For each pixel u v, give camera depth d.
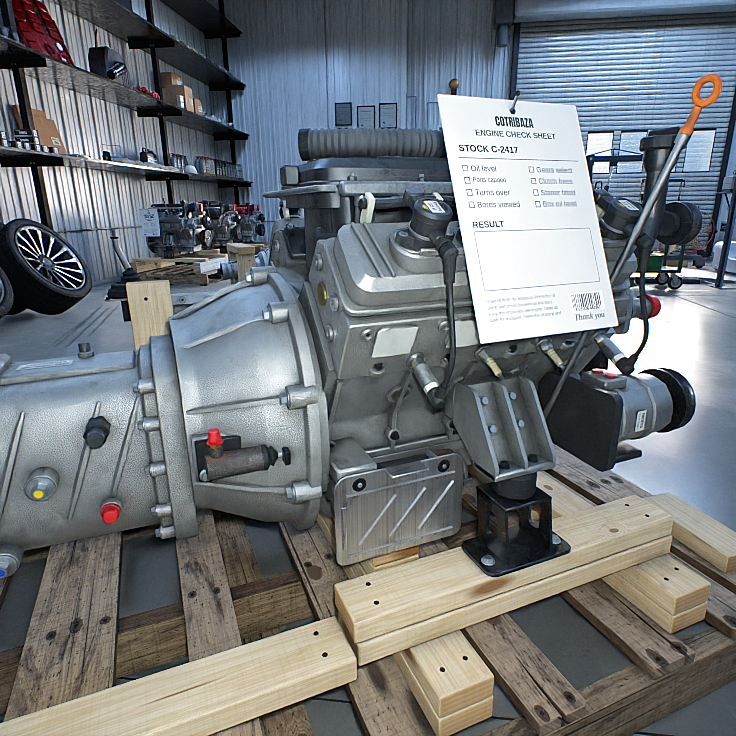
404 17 8.080
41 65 4.252
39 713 0.607
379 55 8.282
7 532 0.706
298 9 8.227
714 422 2.015
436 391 0.659
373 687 0.763
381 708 0.731
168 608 0.947
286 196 0.897
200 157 7.345
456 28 8.443
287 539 1.107
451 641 0.749
